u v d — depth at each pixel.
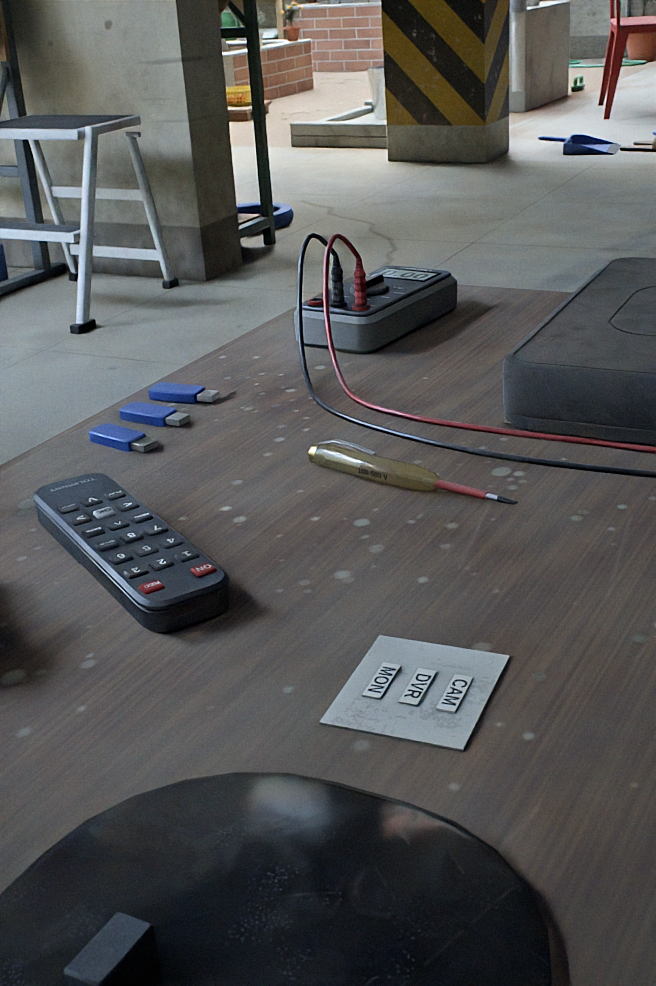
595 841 0.414
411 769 0.457
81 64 3.366
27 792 0.458
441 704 0.490
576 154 5.017
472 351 0.913
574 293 0.877
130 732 0.490
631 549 0.607
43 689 0.523
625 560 0.596
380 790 0.446
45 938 0.374
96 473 0.694
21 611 0.588
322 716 0.492
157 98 3.291
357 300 0.918
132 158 3.202
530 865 0.405
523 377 0.741
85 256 3.030
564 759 0.456
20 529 0.674
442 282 0.993
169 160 3.352
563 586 0.577
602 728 0.472
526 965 0.356
